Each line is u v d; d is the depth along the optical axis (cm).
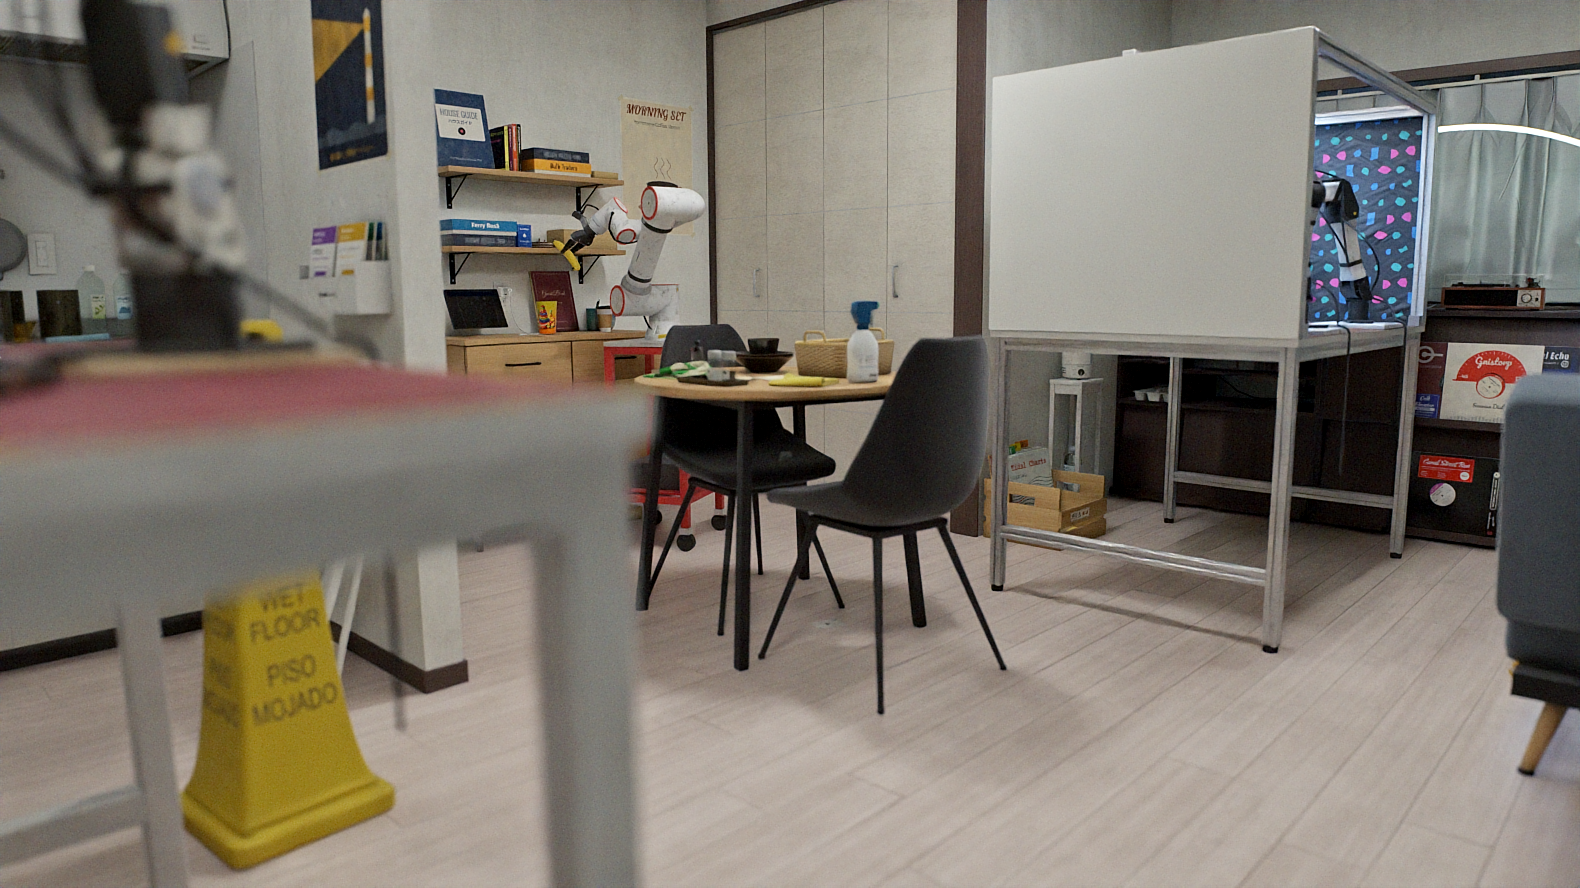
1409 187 351.1
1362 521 401.4
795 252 454.2
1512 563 180.9
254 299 298.3
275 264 285.5
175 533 45.6
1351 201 321.7
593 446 62.1
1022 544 389.1
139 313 84.0
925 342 228.3
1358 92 444.7
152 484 43.8
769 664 265.6
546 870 67.9
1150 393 464.2
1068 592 326.8
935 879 167.2
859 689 248.5
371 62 232.1
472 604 317.5
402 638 253.0
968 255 388.6
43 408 56.0
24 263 294.0
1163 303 278.1
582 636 62.8
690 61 470.6
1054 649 274.9
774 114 454.0
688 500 316.7
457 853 175.4
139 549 44.5
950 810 189.7
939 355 229.5
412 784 200.2
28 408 56.0
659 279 469.8
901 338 418.7
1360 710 231.7
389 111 228.5
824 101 433.2
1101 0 434.9
